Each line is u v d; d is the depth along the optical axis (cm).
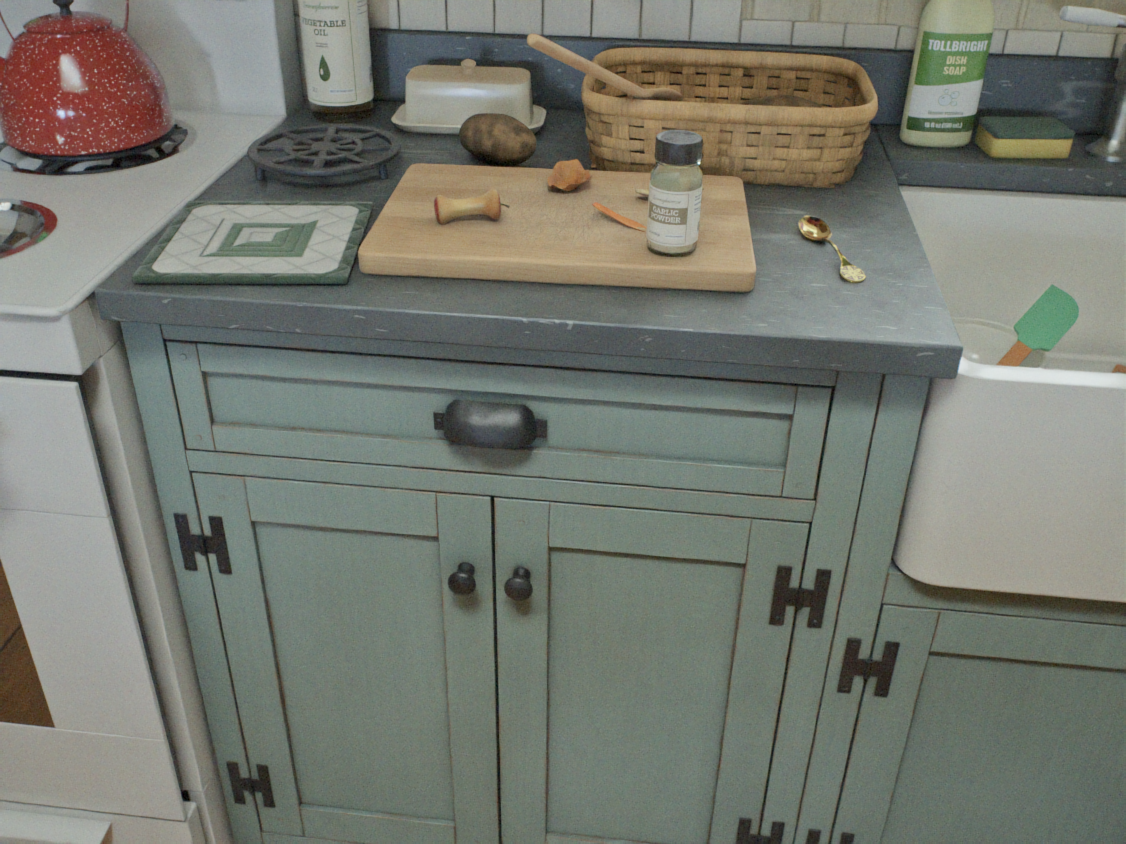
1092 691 112.9
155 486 114.4
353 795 136.2
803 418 99.6
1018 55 136.8
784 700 117.9
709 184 115.9
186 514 114.7
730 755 123.3
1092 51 135.3
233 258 101.9
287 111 143.9
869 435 99.7
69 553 108.7
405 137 135.3
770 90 138.9
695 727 122.7
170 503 114.2
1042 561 101.9
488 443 102.2
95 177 122.9
